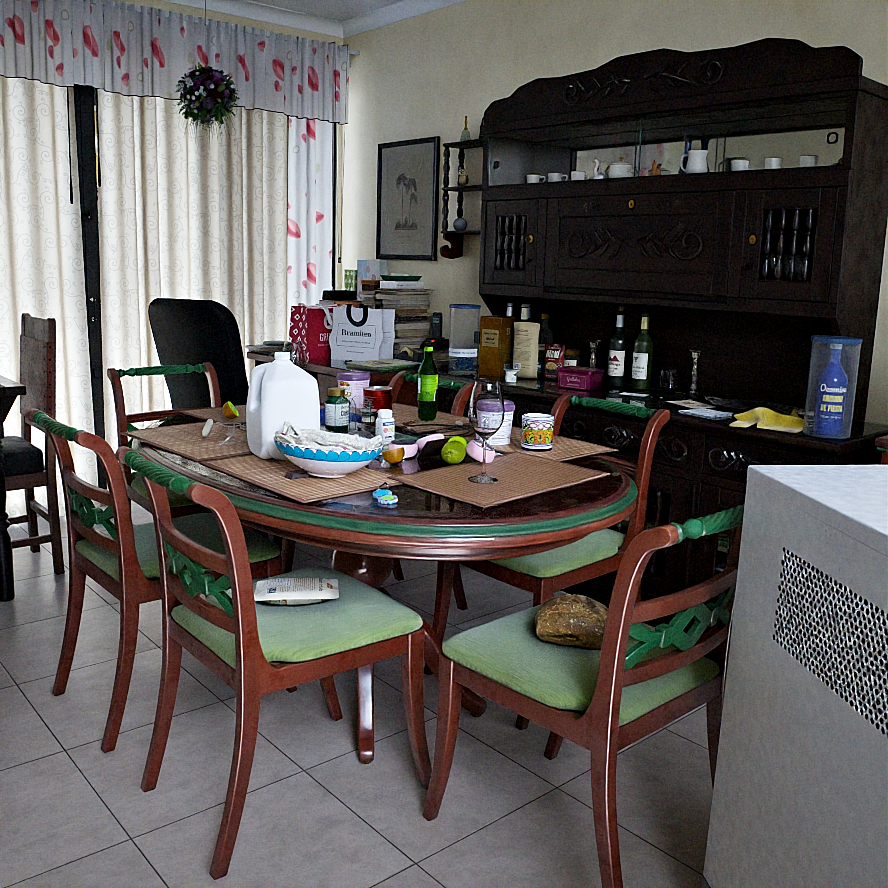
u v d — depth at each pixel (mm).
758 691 1408
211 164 4319
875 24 2686
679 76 2893
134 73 3922
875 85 2505
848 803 1152
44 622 2968
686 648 1627
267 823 1941
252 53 4305
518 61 3853
